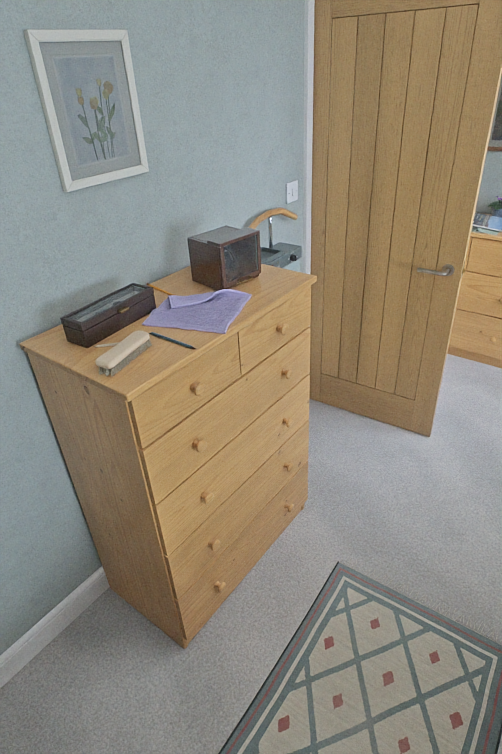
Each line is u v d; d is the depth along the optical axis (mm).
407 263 2226
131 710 1593
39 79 1177
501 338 3043
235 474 1620
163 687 1646
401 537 2104
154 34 1407
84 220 1407
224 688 1634
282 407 1745
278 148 2018
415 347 2411
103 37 1271
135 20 1348
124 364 1199
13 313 1321
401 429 2701
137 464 1264
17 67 1148
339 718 1538
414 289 2268
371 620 1798
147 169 1507
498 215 3018
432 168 1978
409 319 2355
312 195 2319
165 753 1489
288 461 1924
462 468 2429
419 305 2293
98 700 1623
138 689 1645
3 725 1575
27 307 1348
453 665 1653
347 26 1899
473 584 1904
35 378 1434
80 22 1232
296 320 1637
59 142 1262
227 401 1451
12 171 1209
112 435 1274
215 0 1542
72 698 1632
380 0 1799
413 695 1583
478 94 1774
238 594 1918
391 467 2459
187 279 1662
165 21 1423
